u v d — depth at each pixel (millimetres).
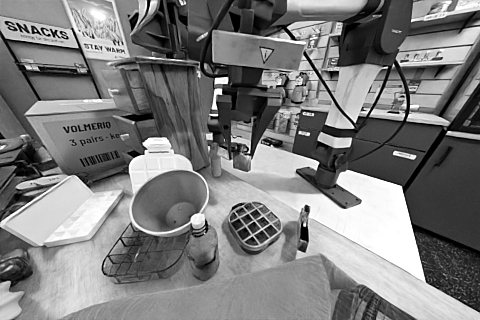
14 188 310
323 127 381
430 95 1103
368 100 1347
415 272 244
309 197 407
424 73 1089
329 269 190
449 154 898
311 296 143
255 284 151
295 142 1532
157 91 270
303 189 438
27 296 172
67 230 239
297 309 138
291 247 232
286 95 1782
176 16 307
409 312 167
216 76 226
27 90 1333
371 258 220
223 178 403
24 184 297
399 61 1151
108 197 311
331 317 148
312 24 1447
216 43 131
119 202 312
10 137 1076
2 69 1217
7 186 310
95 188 352
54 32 1315
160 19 298
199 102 353
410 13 241
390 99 1251
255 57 139
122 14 1608
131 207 181
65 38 1368
